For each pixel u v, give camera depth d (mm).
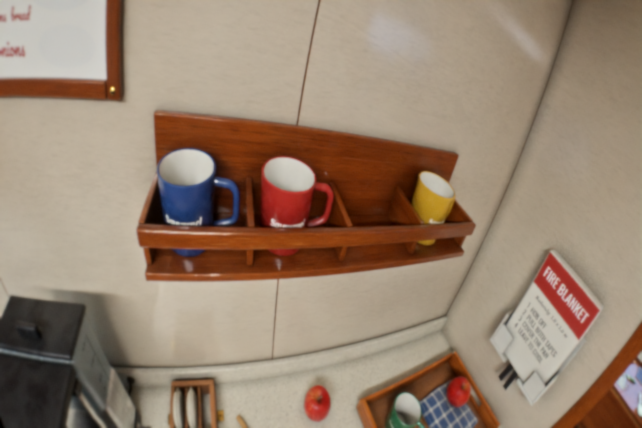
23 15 139
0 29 120
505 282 762
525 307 647
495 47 514
